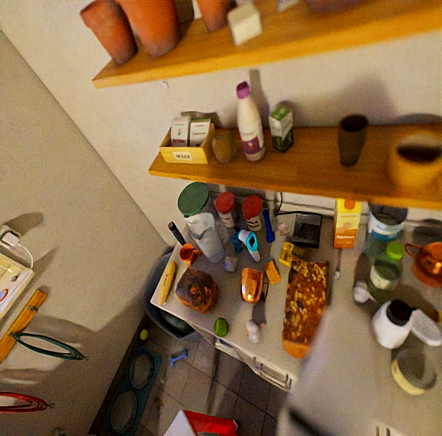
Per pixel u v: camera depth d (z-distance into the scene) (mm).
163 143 847
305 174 624
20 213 1153
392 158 509
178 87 830
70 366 1465
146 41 560
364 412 188
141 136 1135
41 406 1306
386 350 676
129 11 515
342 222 763
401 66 528
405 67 527
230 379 1578
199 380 1639
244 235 869
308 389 208
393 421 603
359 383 189
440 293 705
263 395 1472
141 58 620
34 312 1241
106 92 1020
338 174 589
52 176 1254
